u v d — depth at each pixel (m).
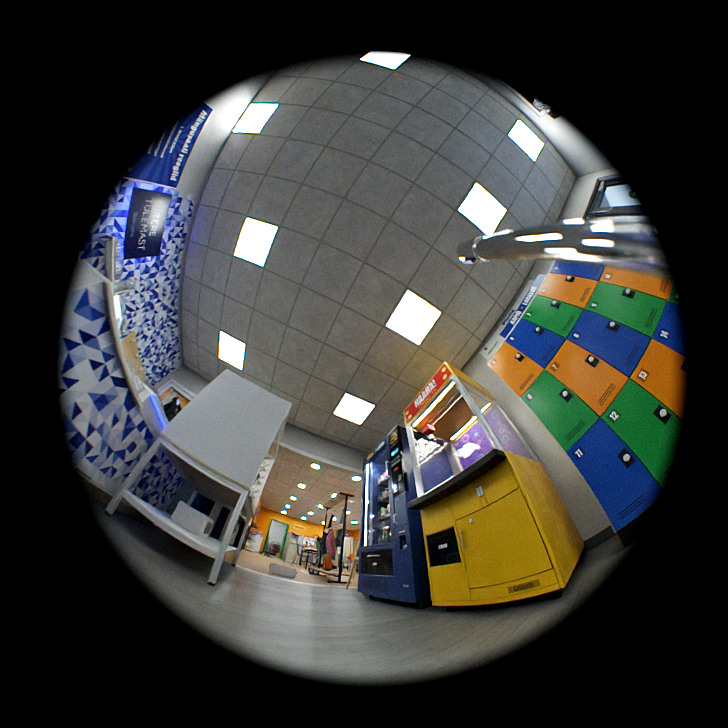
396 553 0.952
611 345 0.478
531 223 1.373
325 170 1.240
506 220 1.434
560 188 0.912
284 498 5.778
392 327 2.261
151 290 1.197
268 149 0.958
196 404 1.113
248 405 1.479
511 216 1.389
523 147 0.726
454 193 1.356
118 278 0.601
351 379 2.674
